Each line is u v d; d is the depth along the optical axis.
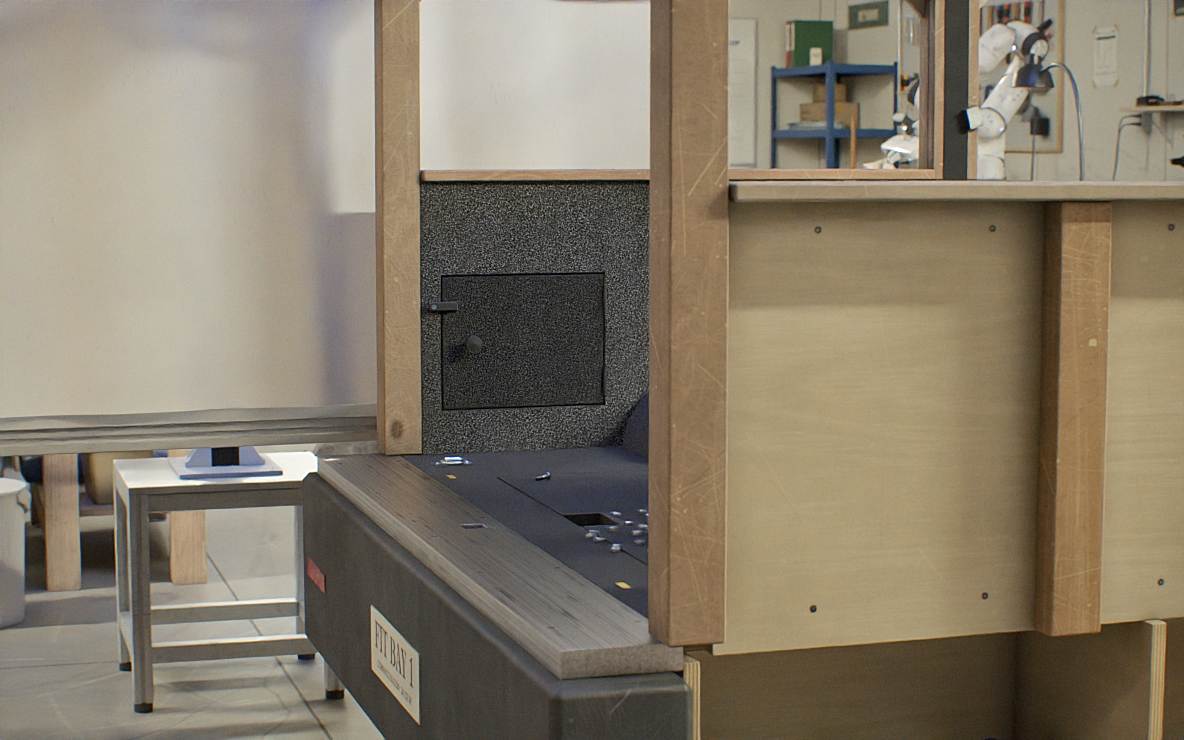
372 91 3.502
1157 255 2.261
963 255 2.190
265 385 3.494
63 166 3.357
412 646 2.652
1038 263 2.218
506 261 3.432
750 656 2.478
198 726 4.218
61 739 4.111
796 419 2.151
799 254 2.135
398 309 3.386
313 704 4.395
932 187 2.117
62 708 4.343
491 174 3.398
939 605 2.222
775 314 2.133
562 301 3.467
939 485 2.208
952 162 3.653
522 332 3.452
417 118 3.365
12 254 3.346
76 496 5.496
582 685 2.063
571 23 3.605
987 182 2.139
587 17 3.612
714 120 2.050
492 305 3.432
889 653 2.533
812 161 13.400
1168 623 2.648
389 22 3.336
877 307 2.166
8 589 5.085
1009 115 7.423
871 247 2.158
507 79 3.568
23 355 3.367
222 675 4.634
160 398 3.433
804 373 2.149
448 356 3.418
